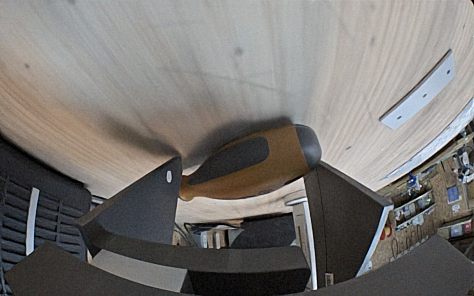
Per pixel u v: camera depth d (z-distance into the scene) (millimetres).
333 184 61
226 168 81
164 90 62
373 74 55
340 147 120
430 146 149
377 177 263
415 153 170
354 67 54
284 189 217
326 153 127
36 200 79
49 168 115
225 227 882
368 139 111
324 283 54
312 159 68
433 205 1887
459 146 486
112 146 93
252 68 57
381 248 2285
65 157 99
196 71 56
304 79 61
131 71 51
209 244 864
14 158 63
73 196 129
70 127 70
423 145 143
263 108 77
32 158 93
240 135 96
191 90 64
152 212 66
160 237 69
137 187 56
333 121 88
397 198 2603
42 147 81
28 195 72
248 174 76
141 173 135
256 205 306
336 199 58
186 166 127
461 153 479
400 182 1277
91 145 89
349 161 152
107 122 73
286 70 58
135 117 73
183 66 54
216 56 52
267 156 71
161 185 77
